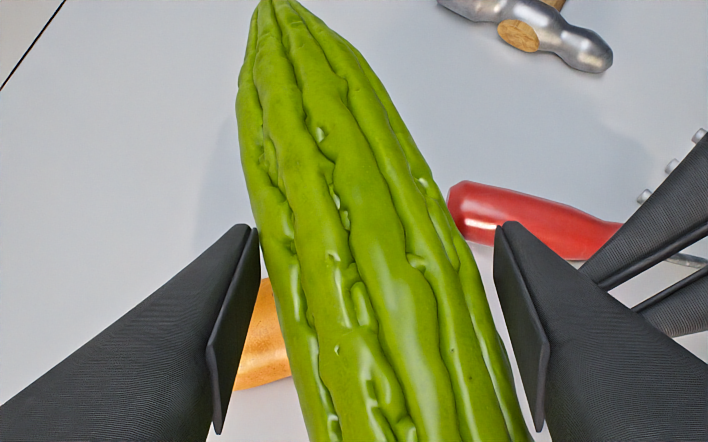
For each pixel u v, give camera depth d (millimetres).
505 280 137
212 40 480
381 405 128
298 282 143
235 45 478
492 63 470
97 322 430
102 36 483
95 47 481
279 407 414
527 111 460
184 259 439
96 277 438
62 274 439
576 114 458
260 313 380
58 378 99
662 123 455
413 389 128
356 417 129
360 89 158
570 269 128
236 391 417
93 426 89
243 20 483
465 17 469
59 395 95
